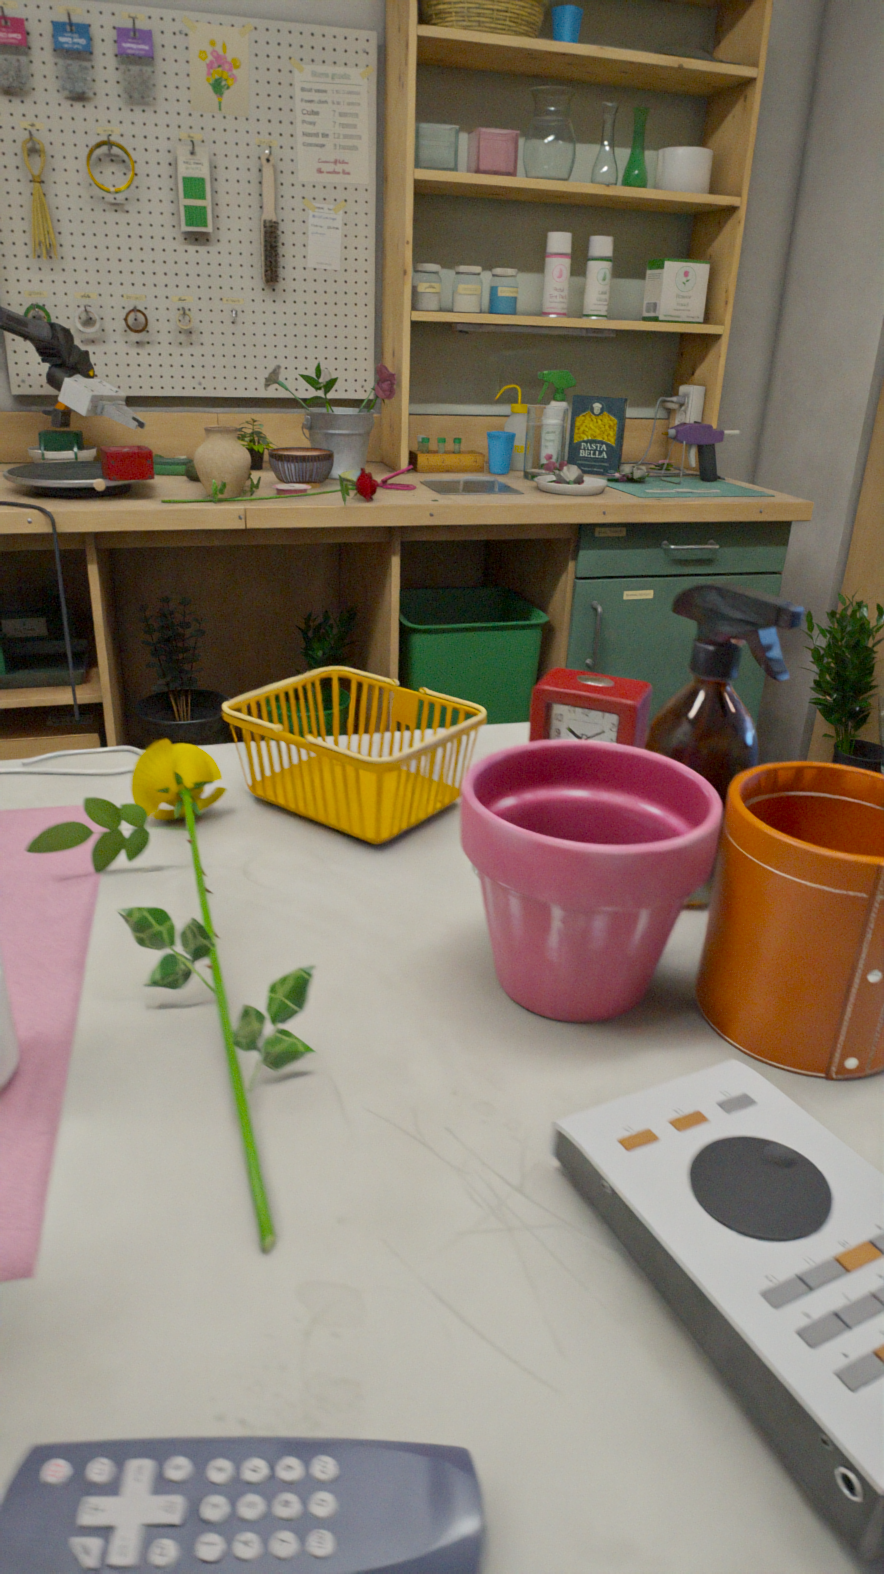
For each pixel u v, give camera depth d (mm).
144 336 2345
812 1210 386
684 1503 325
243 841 735
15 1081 496
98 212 2216
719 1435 347
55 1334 372
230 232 2305
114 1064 511
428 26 2052
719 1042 544
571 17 2215
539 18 2209
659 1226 382
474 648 2284
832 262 2548
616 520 2154
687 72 2255
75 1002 555
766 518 2252
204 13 2117
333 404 2561
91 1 2055
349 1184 445
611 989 538
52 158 2150
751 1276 360
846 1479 303
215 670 2743
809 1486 318
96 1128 470
